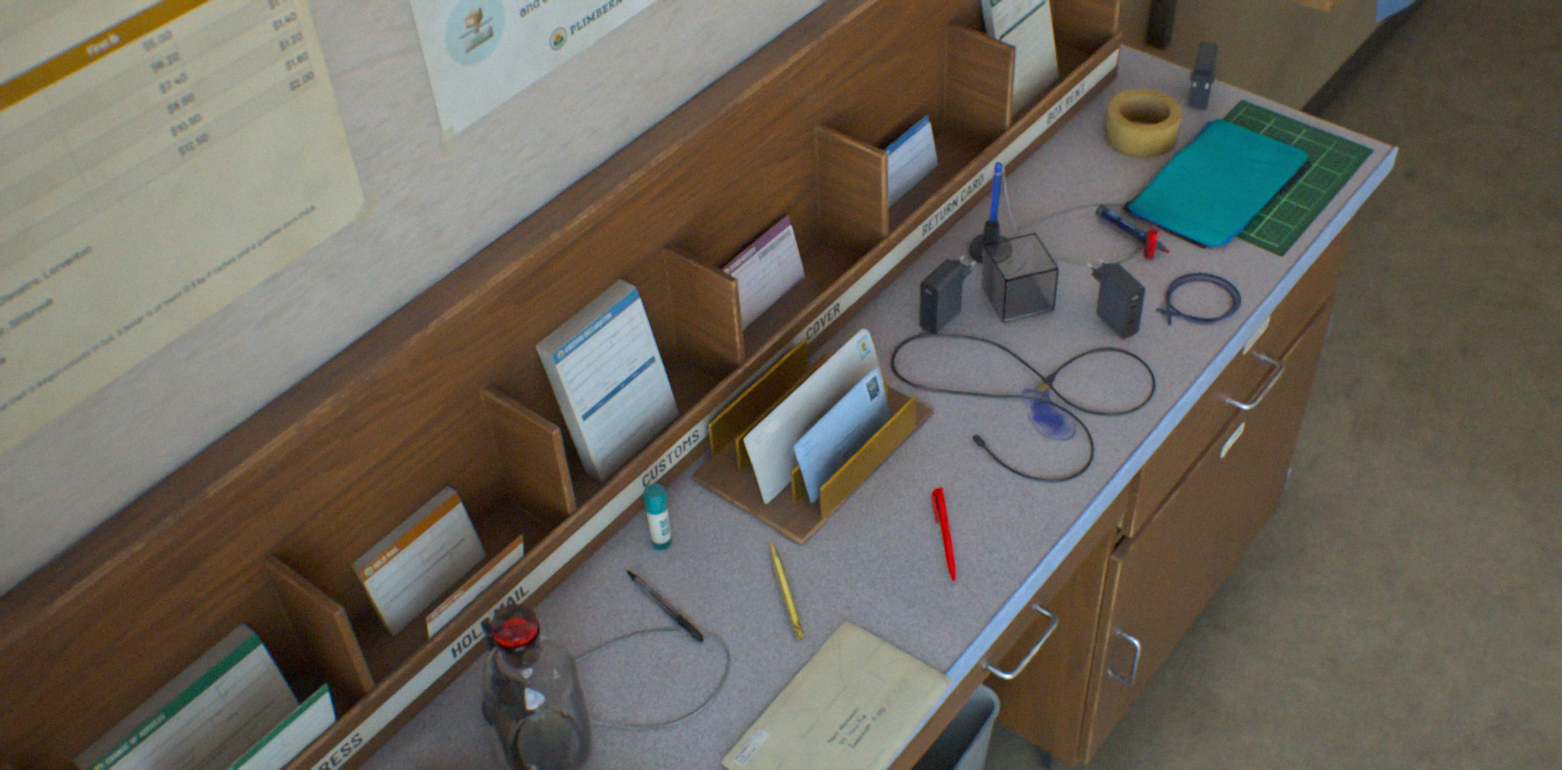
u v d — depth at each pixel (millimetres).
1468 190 3822
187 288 1399
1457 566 3034
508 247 1689
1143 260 2229
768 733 1703
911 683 1742
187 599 1549
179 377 1437
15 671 1416
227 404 1497
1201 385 2075
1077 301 2173
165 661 1561
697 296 1953
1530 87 4108
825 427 1904
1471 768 2731
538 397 1868
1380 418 3308
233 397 1500
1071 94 2421
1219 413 2325
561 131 1714
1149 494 2206
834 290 2082
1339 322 3513
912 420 1986
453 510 1795
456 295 1638
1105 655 2404
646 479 1906
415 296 1641
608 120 1770
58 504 1389
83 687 1489
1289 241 2246
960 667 1771
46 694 1456
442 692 1755
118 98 1263
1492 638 2917
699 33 1834
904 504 1928
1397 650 2904
